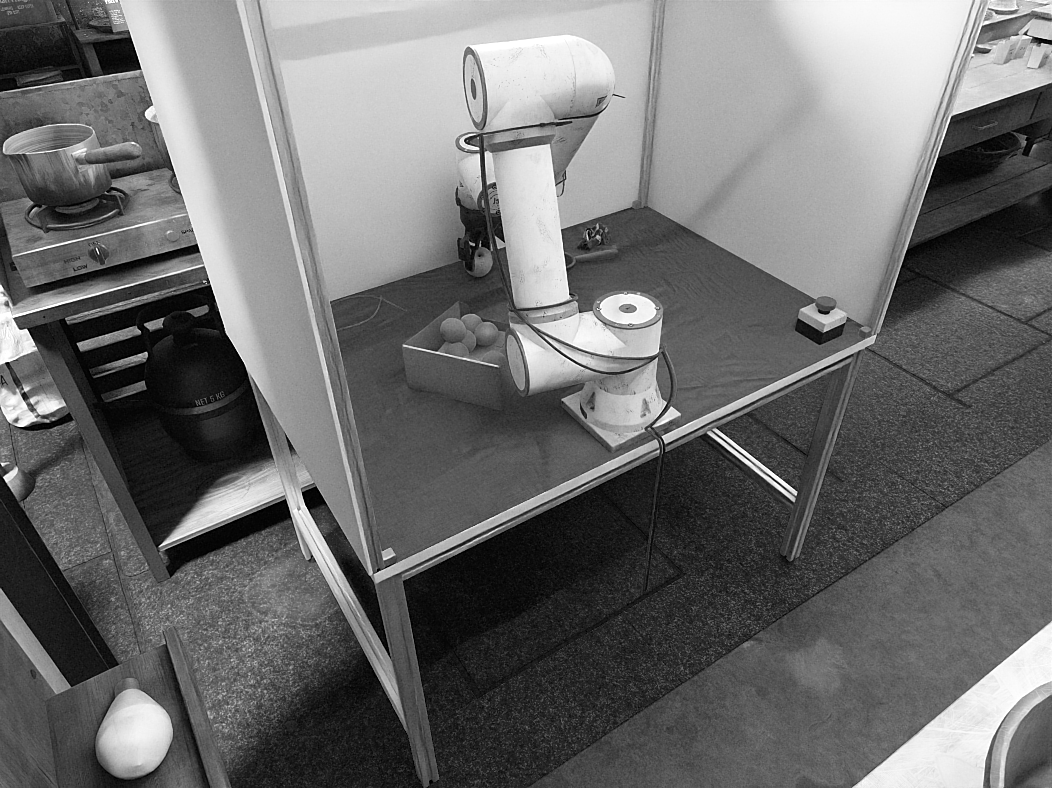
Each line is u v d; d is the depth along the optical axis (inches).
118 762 25.44
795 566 80.96
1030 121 118.12
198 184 48.16
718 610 76.84
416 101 63.28
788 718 68.09
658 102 75.88
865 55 55.79
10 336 90.93
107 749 25.55
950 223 124.90
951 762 33.65
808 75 60.37
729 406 56.70
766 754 65.63
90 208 65.00
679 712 68.66
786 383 59.48
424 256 71.71
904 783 32.98
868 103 56.87
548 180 45.97
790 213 66.62
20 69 226.27
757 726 67.56
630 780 64.11
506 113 43.84
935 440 95.86
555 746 66.34
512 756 65.73
